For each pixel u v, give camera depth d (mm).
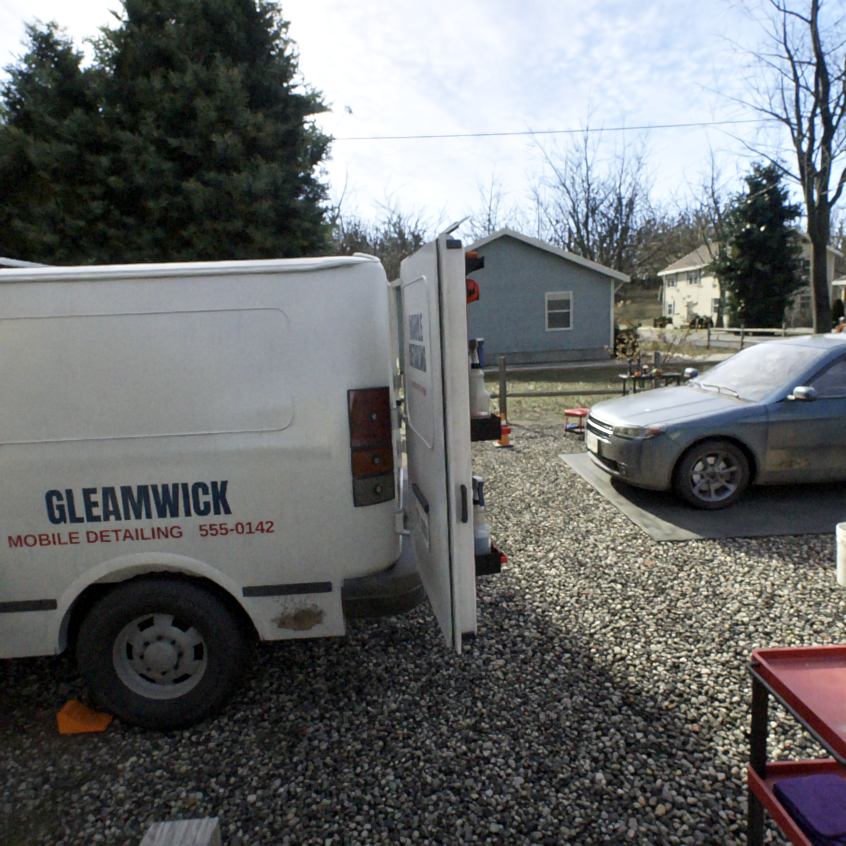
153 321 2510
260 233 6105
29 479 2480
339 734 2661
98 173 6205
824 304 16987
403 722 2696
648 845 2038
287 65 7100
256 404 2494
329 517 2548
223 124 6147
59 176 6450
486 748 2524
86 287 2535
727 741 2504
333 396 2505
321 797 2298
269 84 6526
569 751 2486
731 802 2206
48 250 6492
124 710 2651
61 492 2491
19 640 2620
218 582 2579
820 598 3696
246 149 6376
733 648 3180
